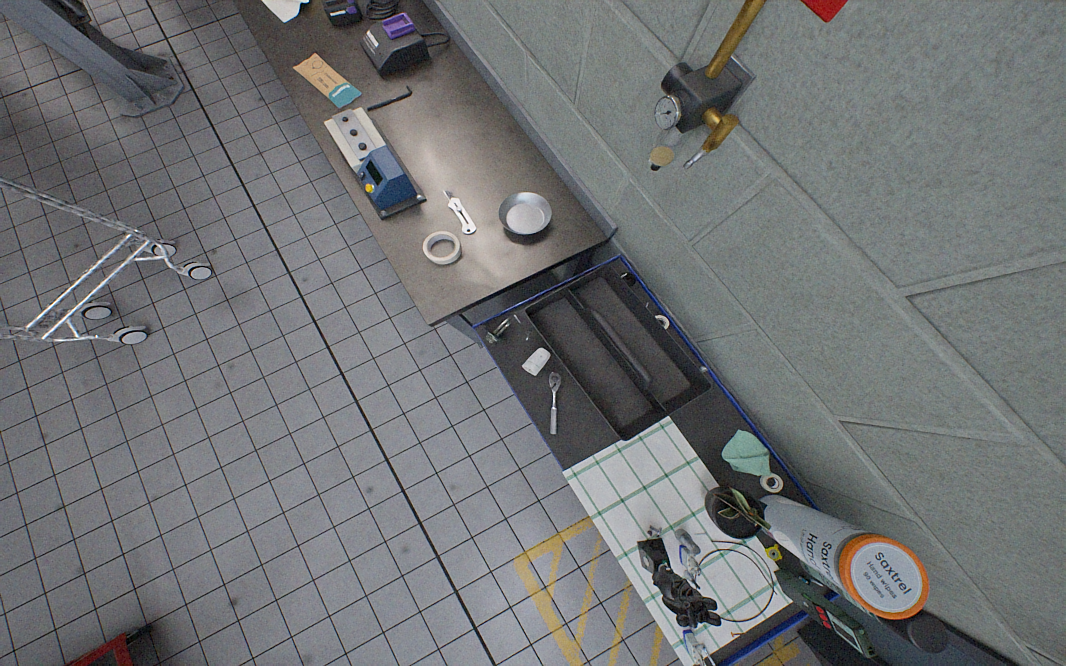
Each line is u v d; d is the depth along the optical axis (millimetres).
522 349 789
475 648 1421
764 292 526
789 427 669
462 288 843
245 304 1772
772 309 531
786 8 309
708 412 755
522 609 1452
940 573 538
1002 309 296
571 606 1454
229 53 2154
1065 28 201
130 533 1528
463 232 870
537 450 1599
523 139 942
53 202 1240
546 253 863
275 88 2090
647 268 806
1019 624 463
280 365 1697
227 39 2181
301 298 1779
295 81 991
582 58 589
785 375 593
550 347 724
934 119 268
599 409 751
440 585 1474
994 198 264
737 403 748
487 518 1534
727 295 609
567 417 754
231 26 2205
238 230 1870
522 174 916
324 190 1924
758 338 600
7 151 1995
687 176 530
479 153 932
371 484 1569
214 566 1496
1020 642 480
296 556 1503
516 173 917
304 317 1754
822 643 1337
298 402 1656
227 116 2044
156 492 1566
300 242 1851
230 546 1513
